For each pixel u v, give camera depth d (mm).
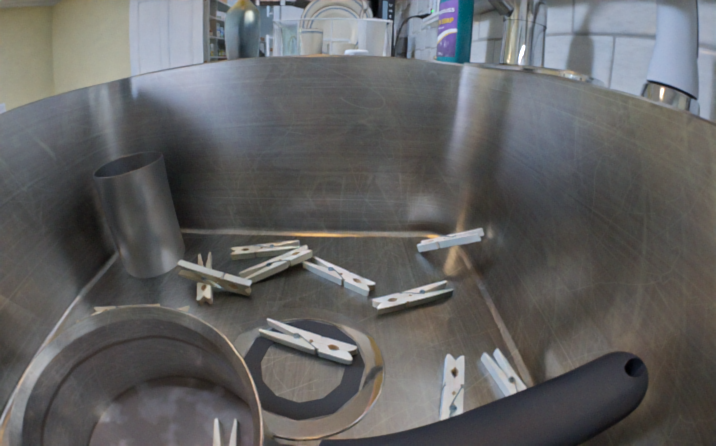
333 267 275
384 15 1106
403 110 285
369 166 309
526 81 198
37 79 2135
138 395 138
